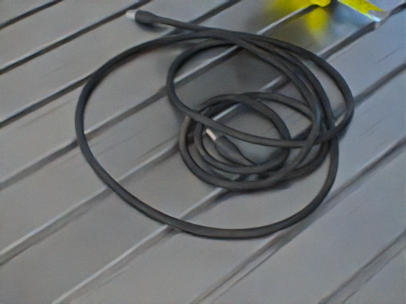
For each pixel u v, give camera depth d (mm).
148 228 420
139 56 531
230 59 530
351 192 442
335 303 400
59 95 509
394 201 437
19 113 491
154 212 421
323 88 502
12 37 545
